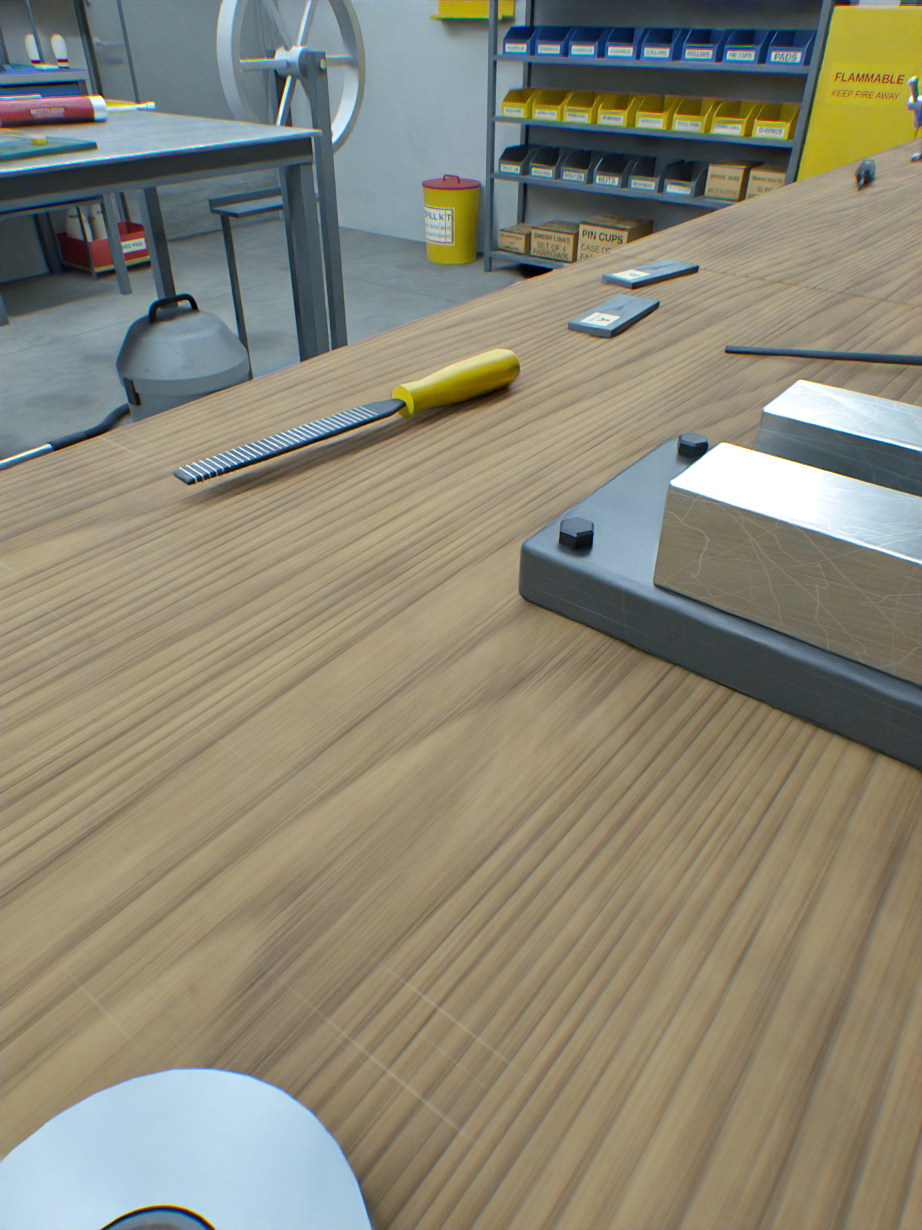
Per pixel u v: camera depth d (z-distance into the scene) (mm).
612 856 256
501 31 4028
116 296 3953
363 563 390
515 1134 193
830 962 228
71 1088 200
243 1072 204
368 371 597
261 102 5006
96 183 1736
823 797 275
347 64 2556
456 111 4371
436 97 4405
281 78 2483
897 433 330
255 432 510
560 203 4249
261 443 462
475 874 250
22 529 415
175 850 257
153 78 4454
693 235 958
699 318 701
